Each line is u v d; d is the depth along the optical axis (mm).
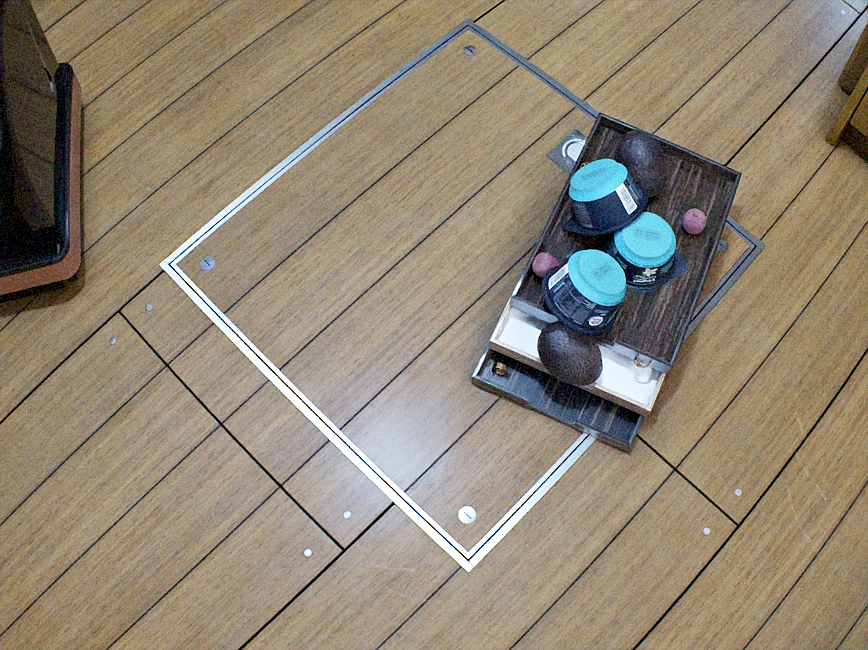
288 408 1159
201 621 1044
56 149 1173
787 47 1429
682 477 1129
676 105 1364
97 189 1289
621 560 1085
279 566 1076
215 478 1119
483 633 1048
